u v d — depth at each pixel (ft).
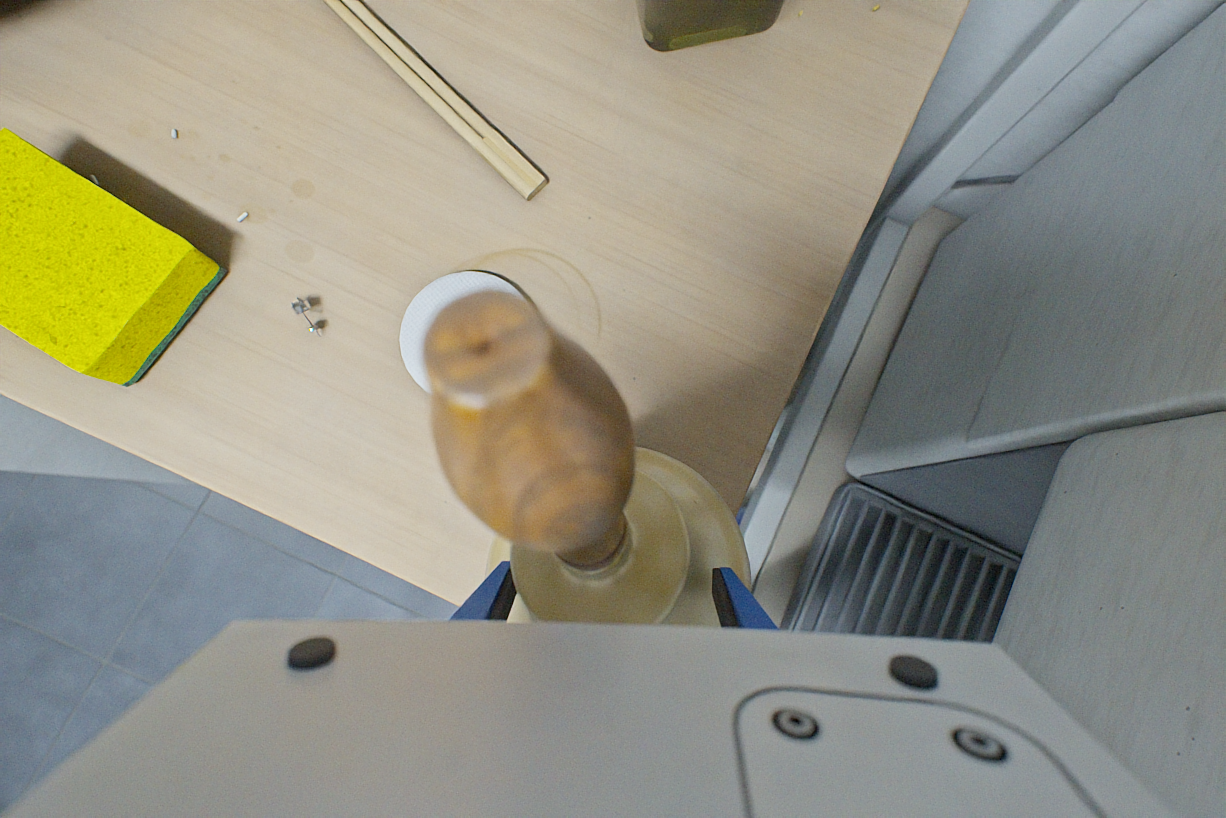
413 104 0.958
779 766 0.251
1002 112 1.433
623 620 0.504
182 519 4.524
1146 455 0.763
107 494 4.544
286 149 0.945
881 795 0.240
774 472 1.792
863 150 0.956
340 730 0.266
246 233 0.926
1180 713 0.598
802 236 0.936
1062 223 1.214
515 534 0.279
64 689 4.364
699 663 0.313
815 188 0.947
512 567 0.534
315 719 0.272
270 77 0.961
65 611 4.433
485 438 0.219
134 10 0.972
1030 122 1.587
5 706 4.348
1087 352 0.956
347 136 0.950
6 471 4.561
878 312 1.860
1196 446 0.707
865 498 1.696
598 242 0.932
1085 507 0.815
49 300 0.825
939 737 0.271
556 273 0.924
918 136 1.764
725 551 0.655
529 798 0.233
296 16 0.975
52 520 4.517
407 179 0.942
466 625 0.342
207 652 0.320
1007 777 0.252
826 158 0.954
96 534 4.505
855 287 1.874
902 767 0.254
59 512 4.525
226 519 4.526
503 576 0.570
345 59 0.967
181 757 0.253
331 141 0.948
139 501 4.539
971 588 1.676
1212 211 0.858
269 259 0.921
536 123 0.957
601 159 0.950
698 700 0.286
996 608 1.731
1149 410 0.798
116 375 0.851
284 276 0.918
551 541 0.291
